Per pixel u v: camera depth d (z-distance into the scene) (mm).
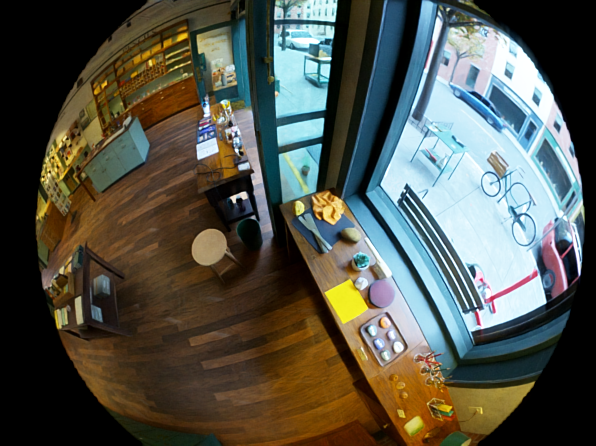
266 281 1721
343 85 710
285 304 1624
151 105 2827
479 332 769
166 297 1514
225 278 1700
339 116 852
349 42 519
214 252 1348
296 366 1338
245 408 1057
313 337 1484
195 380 1126
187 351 1273
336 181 1154
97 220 1859
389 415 529
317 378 1285
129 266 1601
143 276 1578
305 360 1371
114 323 1018
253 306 1592
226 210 1863
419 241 1049
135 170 2464
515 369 191
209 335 1400
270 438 880
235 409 1033
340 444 697
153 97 2698
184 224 1964
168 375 1073
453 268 1138
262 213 2093
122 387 683
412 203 1392
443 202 2365
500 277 1756
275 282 1722
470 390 387
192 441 503
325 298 860
